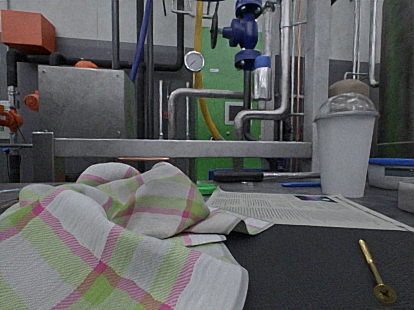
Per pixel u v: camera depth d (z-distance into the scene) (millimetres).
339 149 308
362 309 86
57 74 496
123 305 83
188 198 162
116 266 91
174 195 163
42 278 89
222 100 2140
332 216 210
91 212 102
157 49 2577
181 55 2475
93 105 511
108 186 177
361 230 174
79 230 101
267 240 153
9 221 103
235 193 332
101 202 143
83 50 2449
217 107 2135
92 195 141
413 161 356
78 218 103
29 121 2395
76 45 2439
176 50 2611
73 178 2350
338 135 307
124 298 85
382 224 187
